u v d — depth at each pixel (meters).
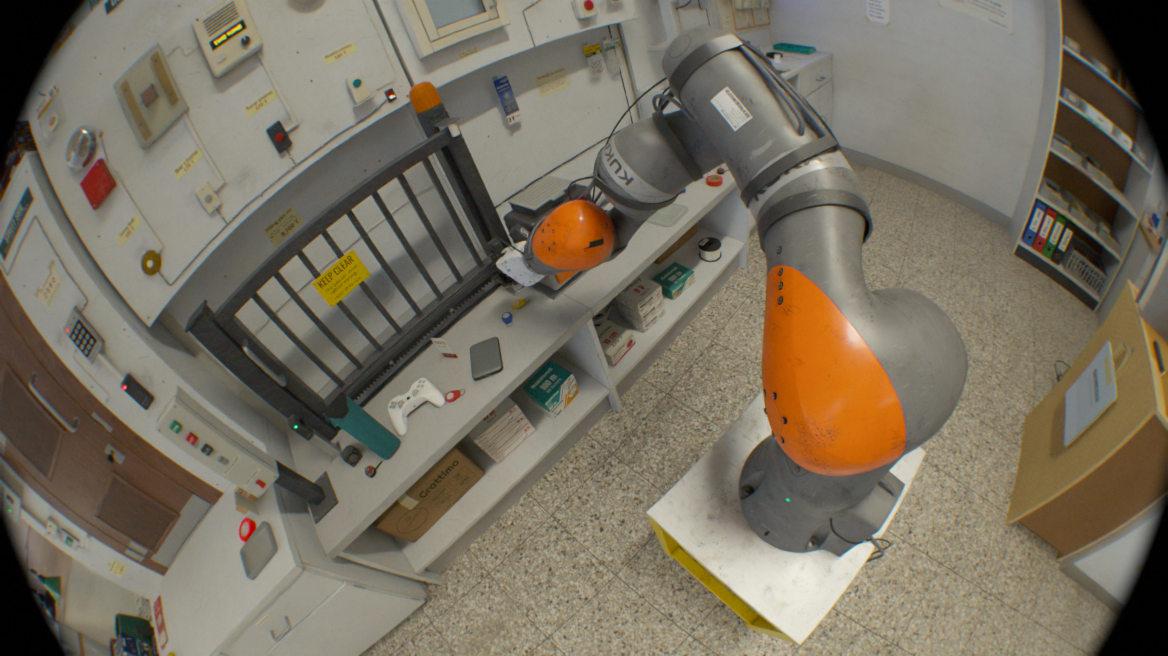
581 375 1.353
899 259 1.477
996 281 1.186
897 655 0.560
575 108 1.286
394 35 0.666
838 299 0.273
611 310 1.518
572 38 1.112
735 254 1.553
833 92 1.865
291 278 0.877
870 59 1.476
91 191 0.250
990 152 1.179
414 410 0.916
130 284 0.434
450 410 0.888
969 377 1.003
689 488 0.640
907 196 1.756
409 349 0.983
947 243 1.440
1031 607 0.344
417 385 0.910
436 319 1.010
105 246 0.343
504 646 0.927
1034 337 0.924
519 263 0.822
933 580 0.658
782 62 1.501
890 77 1.458
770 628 0.537
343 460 0.865
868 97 1.688
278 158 0.633
